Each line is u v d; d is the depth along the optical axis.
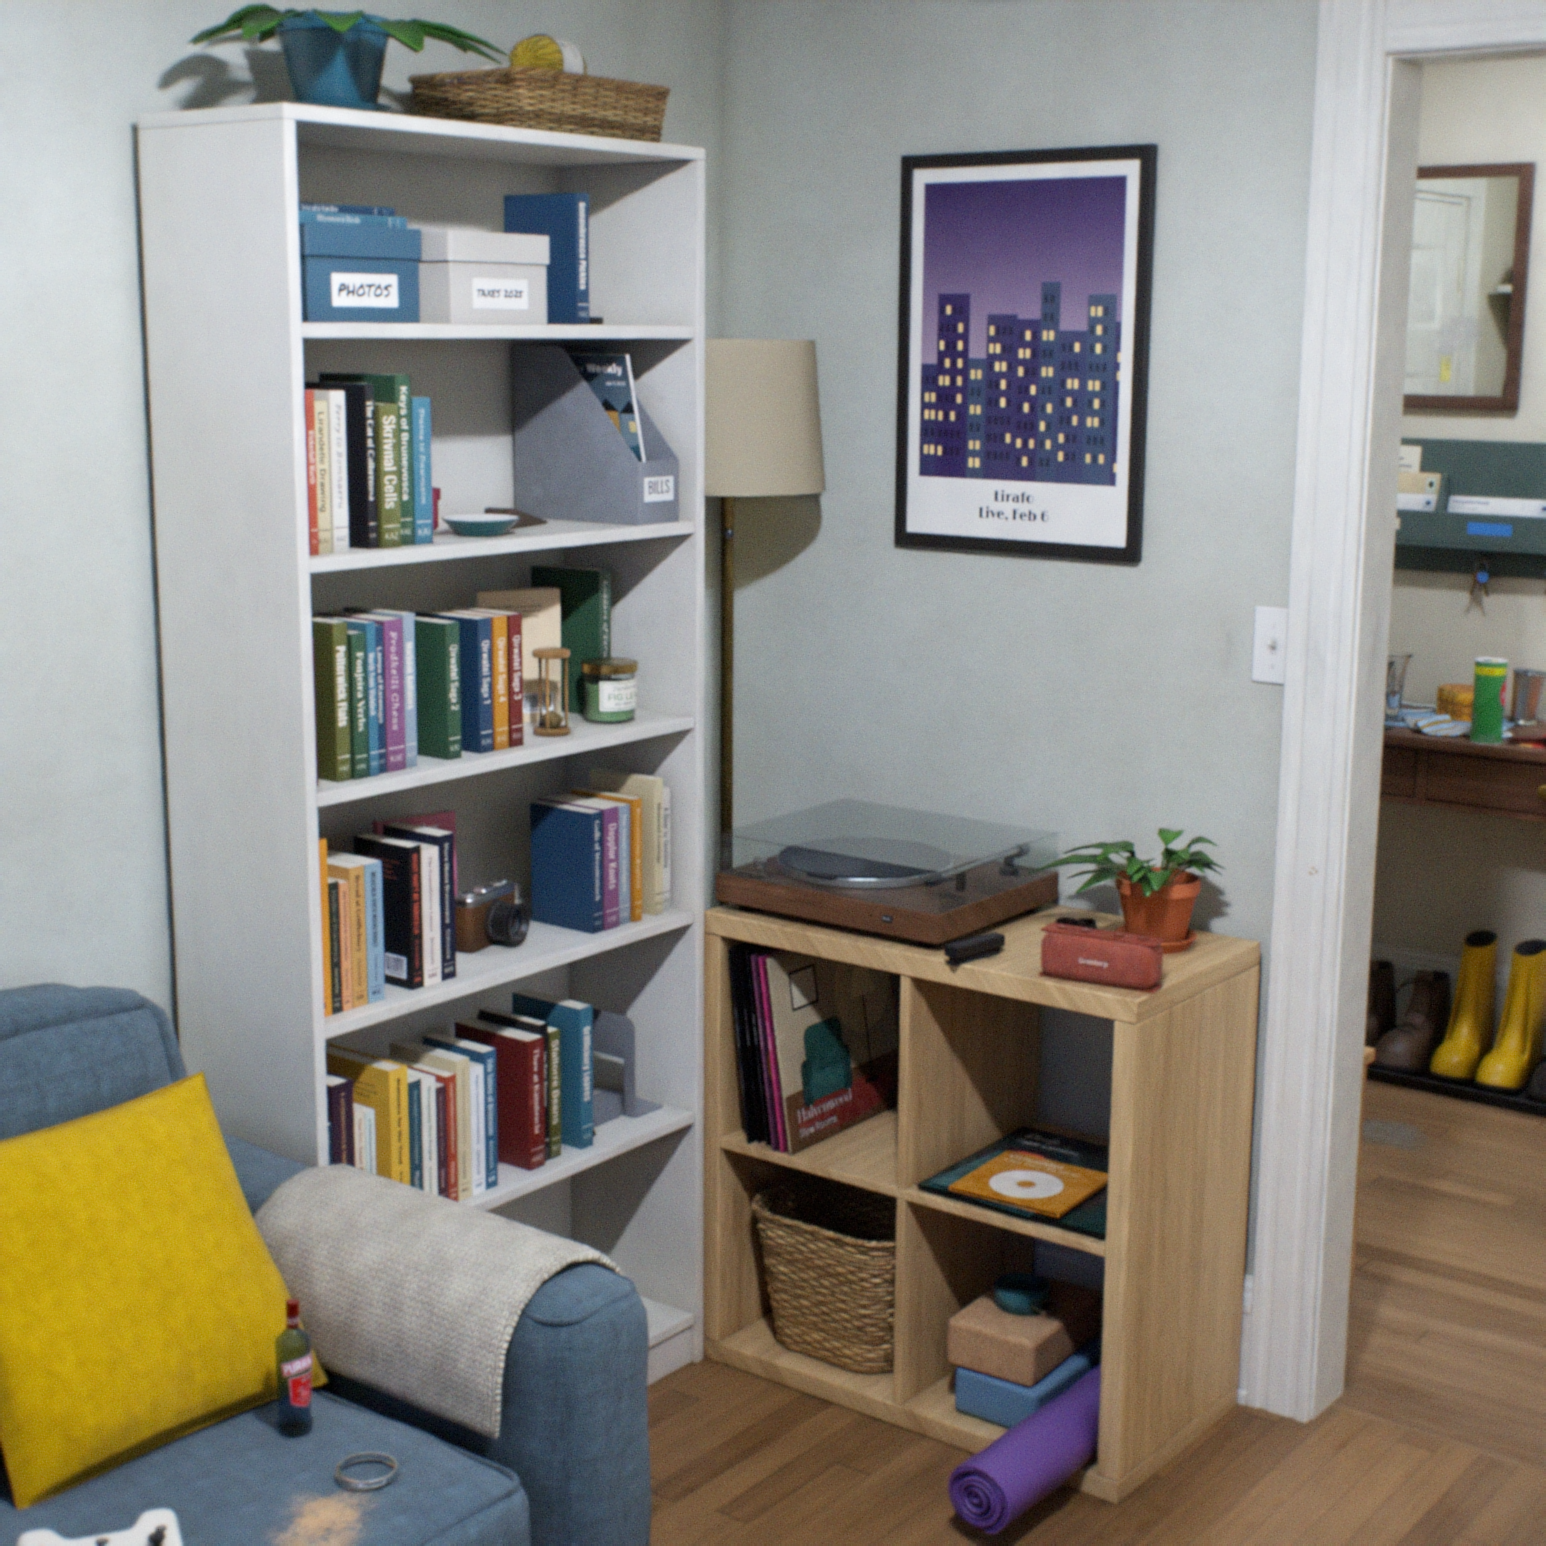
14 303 2.772
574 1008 3.377
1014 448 3.540
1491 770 4.791
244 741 2.904
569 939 3.352
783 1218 3.555
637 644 3.508
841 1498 3.241
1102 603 3.499
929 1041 3.384
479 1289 2.512
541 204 3.200
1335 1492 3.268
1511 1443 3.416
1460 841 5.282
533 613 3.370
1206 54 3.261
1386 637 3.333
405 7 3.214
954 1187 3.327
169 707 2.989
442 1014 3.482
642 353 3.415
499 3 3.359
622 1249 3.726
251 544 2.838
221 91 2.979
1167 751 3.468
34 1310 2.385
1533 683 4.981
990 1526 3.089
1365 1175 4.500
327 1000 2.964
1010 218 3.483
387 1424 2.542
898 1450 3.382
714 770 4.002
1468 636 5.198
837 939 3.386
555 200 3.183
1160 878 3.233
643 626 3.495
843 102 3.653
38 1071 2.590
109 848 2.985
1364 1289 3.963
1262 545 3.321
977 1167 3.423
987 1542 3.127
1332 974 3.340
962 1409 3.418
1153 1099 3.161
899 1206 3.391
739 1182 3.651
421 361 3.281
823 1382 3.534
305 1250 2.664
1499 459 5.081
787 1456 3.361
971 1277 3.572
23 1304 2.384
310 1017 2.906
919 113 3.569
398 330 2.880
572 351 3.464
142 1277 2.475
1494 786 4.792
